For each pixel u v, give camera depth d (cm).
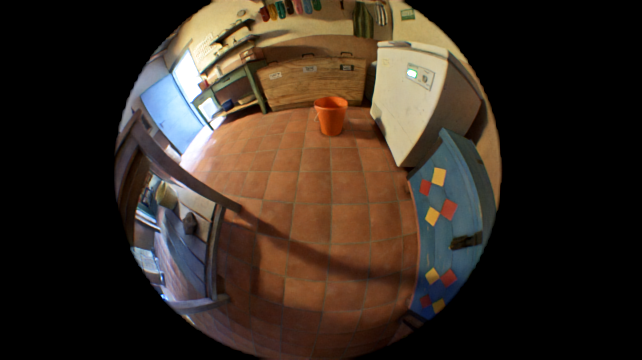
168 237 33.2
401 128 50.9
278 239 52.3
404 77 32.0
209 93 94.3
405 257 32.5
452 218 13.9
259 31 58.7
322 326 16.7
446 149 20.2
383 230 45.6
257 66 93.3
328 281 36.2
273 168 80.0
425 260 19.7
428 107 24.3
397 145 58.4
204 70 80.6
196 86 143.9
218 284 31.7
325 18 44.8
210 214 45.7
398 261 32.8
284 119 118.3
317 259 44.1
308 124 104.6
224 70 103.6
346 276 36.2
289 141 94.0
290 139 95.3
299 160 80.3
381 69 51.0
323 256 44.6
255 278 38.7
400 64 29.2
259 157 89.1
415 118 35.9
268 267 43.1
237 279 37.1
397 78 38.5
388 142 70.4
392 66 37.1
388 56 34.9
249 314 20.5
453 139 15.6
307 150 84.7
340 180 66.8
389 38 45.5
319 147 84.8
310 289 34.4
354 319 16.8
